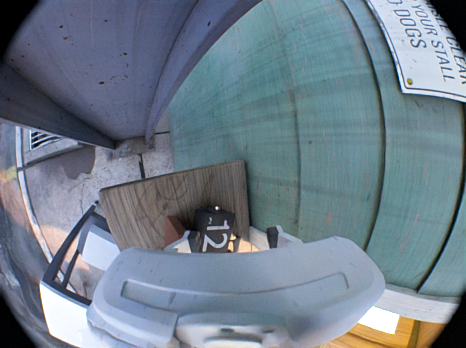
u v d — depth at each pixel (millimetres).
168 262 91
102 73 142
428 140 68
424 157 77
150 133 529
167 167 1120
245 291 68
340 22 110
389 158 124
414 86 61
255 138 339
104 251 608
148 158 1024
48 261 434
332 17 114
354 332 460
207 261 94
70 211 656
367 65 115
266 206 355
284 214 316
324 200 227
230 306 60
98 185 806
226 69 372
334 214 214
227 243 305
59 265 191
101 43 82
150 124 472
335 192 209
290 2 149
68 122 197
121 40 97
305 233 267
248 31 262
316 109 205
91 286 697
